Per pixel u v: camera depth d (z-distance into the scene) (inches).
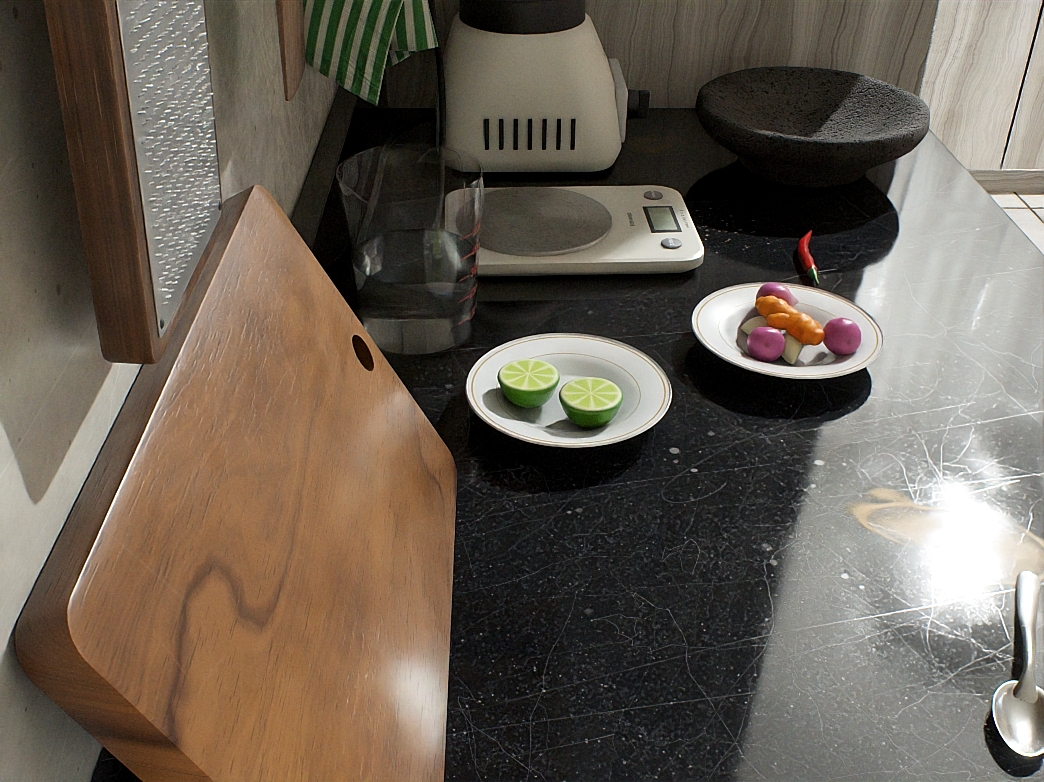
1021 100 117.32
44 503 13.55
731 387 30.15
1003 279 35.47
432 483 24.46
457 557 24.42
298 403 19.93
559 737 20.40
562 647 22.24
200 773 13.42
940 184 41.79
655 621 22.85
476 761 19.94
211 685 14.23
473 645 22.27
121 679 12.73
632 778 19.66
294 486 18.50
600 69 40.92
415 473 23.77
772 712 20.91
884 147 38.95
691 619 22.91
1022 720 20.72
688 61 49.05
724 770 19.82
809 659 22.02
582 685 21.43
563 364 30.32
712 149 44.57
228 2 23.02
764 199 40.53
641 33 48.34
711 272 35.73
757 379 30.49
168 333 14.49
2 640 12.39
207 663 14.34
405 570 21.23
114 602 13.16
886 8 47.95
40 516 13.43
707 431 28.44
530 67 40.06
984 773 19.80
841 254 36.87
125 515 14.03
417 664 20.03
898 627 22.76
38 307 13.40
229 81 23.08
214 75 21.85
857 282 35.23
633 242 35.90
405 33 30.87
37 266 13.38
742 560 24.41
